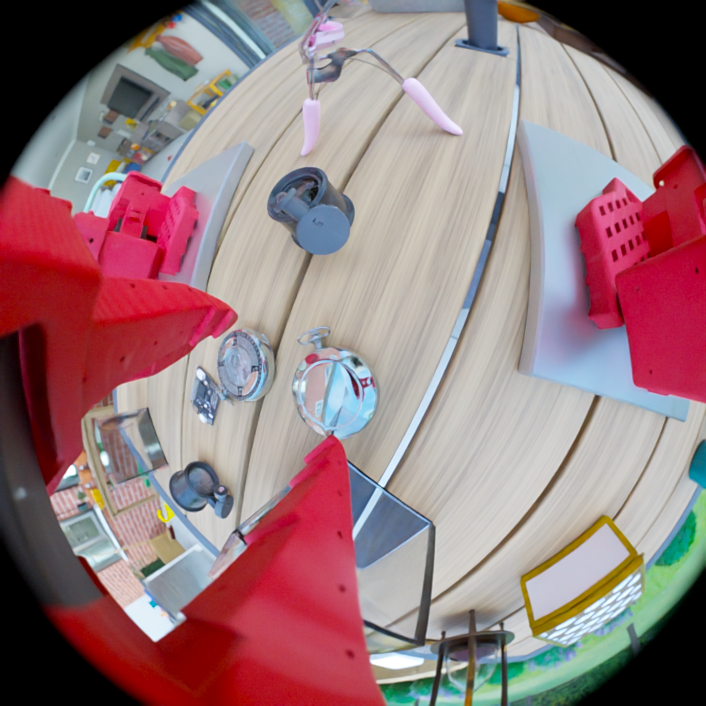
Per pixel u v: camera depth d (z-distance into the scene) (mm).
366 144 107
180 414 173
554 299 70
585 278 63
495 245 89
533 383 88
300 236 83
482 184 86
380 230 105
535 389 88
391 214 103
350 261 112
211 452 159
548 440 86
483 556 98
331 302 116
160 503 1797
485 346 95
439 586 108
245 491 151
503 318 91
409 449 111
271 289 127
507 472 94
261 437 138
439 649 80
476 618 98
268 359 121
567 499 81
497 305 92
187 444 172
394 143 97
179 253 130
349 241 111
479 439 98
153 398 191
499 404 94
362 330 112
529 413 90
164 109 925
